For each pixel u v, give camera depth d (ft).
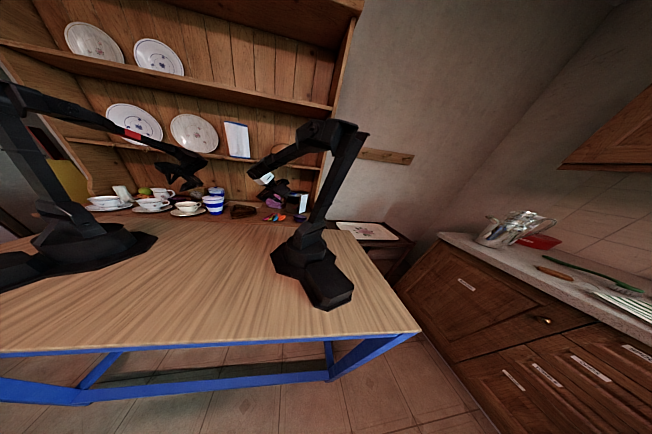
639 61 2.103
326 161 3.209
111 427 1.708
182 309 0.870
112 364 2.189
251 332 0.798
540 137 2.891
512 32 2.339
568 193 2.547
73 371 2.079
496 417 2.039
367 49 2.254
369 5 2.003
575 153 1.994
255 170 1.396
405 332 0.916
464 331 2.329
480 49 2.414
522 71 2.665
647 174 1.984
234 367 2.313
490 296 2.066
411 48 2.307
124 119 2.299
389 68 2.417
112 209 2.086
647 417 1.150
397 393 2.252
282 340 0.845
